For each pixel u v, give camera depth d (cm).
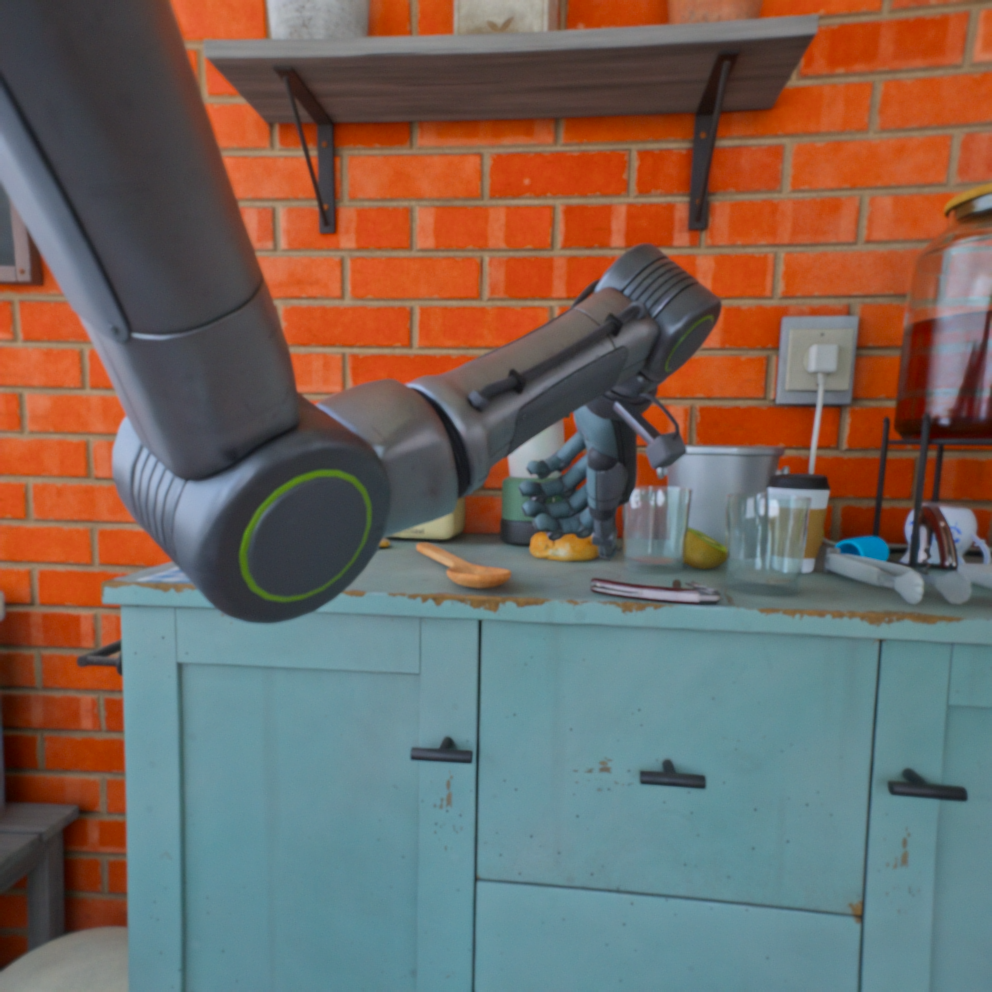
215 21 108.0
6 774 126.0
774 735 65.9
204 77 109.4
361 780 71.5
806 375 102.8
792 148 101.8
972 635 61.9
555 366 45.4
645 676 66.5
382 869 72.3
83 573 120.3
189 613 70.6
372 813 71.8
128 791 73.4
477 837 72.2
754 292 104.4
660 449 51.5
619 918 69.4
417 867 71.9
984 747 64.9
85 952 95.0
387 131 107.1
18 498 119.9
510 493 99.5
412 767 70.8
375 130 107.3
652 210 104.6
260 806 73.0
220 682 71.9
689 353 53.8
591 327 47.6
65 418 117.6
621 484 64.2
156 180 23.4
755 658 65.3
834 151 101.3
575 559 86.4
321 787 72.0
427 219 107.9
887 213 101.4
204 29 108.3
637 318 48.7
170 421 28.6
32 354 116.9
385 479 35.8
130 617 71.2
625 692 66.9
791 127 101.4
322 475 32.6
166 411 28.3
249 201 110.8
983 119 99.1
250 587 32.9
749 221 103.3
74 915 127.6
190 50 108.9
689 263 104.8
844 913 67.6
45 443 118.4
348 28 92.9
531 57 88.5
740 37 84.5
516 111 102.4
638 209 104.7
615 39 85.9
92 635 121.4
